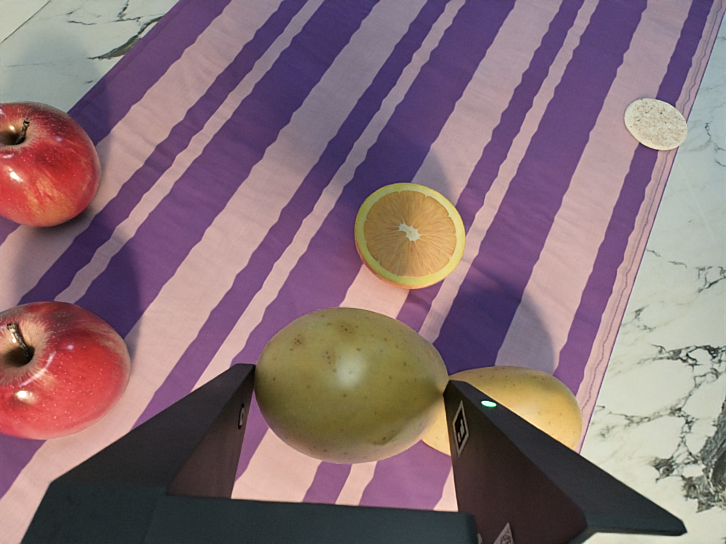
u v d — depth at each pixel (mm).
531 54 440
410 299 342
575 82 431
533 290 351
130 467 87
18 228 341
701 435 321
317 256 349
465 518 79
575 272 359
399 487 295
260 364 165
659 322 350
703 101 434
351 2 448
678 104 429
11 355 251
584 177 393
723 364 341
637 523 86
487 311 343
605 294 354
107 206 352
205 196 361
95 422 275
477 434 144
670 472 311
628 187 392
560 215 377
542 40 448
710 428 324
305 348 156
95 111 383
